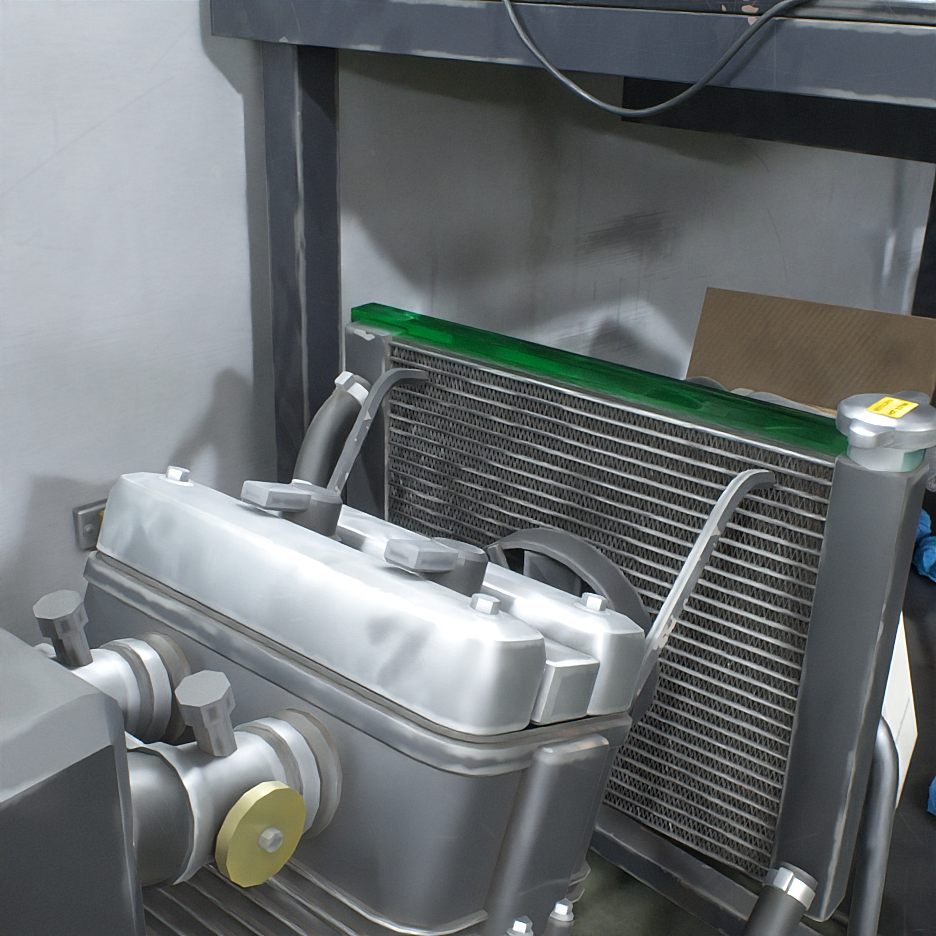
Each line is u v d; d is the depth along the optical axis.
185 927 0.518
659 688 0.685
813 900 0.652
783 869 0.634
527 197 1.434
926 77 0.602
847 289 2.087
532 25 0.774
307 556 0.490
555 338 1.551
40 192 1.004
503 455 0.711
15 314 1.021
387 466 0.776
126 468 1.146
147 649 0.510
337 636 0.469
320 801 0.458
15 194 0.989
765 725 0.647
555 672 0.469
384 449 0.771
